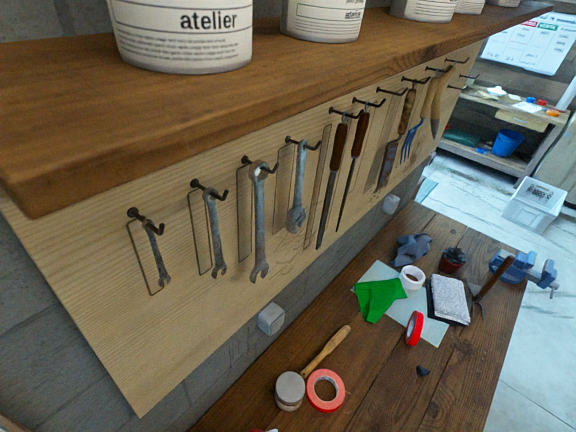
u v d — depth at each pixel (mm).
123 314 448
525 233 3150
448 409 1011
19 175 118
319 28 320
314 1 306
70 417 501
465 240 1644
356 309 1266
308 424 945
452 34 442
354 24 330
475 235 1682
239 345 908
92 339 425
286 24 336
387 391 1037
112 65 219
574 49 3291
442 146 4106
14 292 337
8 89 174
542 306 2472
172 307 531
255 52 278
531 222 3155
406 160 1281
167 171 387
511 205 3220
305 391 1015
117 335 460
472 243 1631
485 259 1549
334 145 640
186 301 554
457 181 3799
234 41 220
